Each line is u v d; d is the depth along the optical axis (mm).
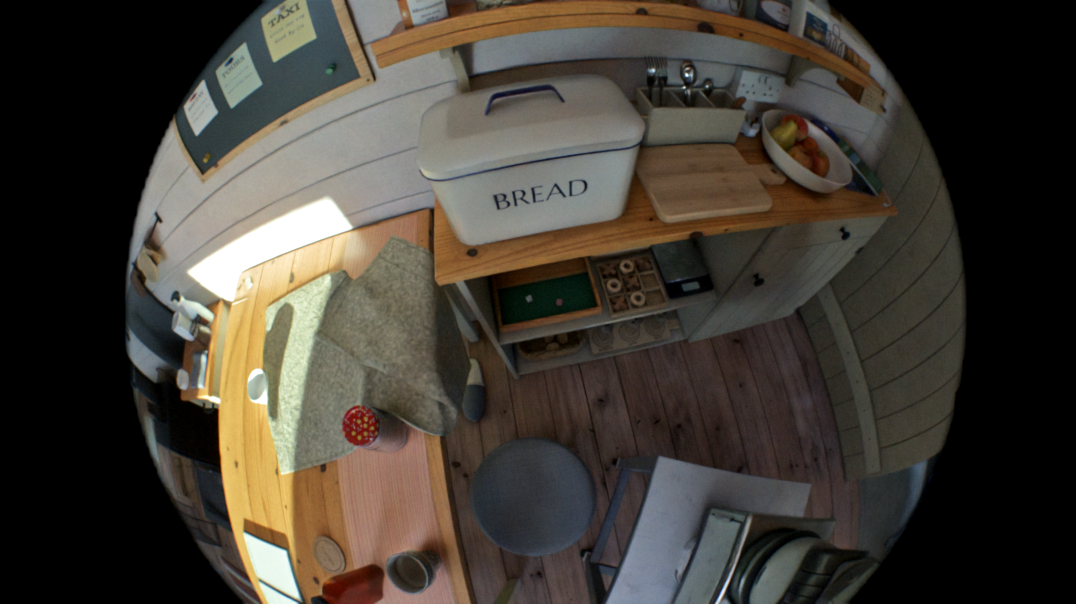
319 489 563
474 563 1095
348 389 653
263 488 554
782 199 614
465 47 494
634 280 1021
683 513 584
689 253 1066
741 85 592
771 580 274
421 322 700
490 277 1098
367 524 534
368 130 603
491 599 1022
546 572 1070
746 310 1128
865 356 976
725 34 344
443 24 307
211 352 824
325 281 777
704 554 443
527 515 757
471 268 582
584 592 1021
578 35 507
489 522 755
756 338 1404
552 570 1073
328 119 542
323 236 847
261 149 526
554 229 599
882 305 853
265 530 504
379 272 772
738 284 897
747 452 1199
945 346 455
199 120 328
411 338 679
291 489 559
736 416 1269
